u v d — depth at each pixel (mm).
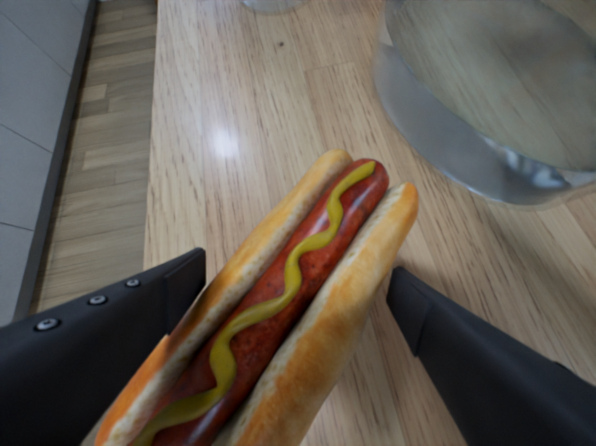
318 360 72
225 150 158
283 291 80
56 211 1208
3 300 907
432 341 67
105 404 50
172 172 154
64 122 1387
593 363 103
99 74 1567
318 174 97
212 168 153
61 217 1197
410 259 124
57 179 1277
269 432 65
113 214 1179
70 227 1169
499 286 116
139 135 1353
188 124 168
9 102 1064
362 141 153
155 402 75
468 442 52
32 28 1241
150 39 1664
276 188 145
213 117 169
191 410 64
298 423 71
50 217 1198
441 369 62
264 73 181
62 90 1339
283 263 85
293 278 77
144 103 1442
